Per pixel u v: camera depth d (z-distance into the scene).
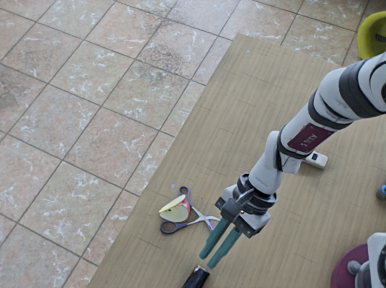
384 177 0.885
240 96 1.007
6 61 2.206
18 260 1.672
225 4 2.346
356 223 0.838
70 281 1.621
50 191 1.817
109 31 2.281
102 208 1.767
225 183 0.895
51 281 1.625
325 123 0.458
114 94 2.065
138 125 1.967
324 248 0.816
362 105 0.396
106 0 2.405
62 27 2.313
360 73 0.385
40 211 1.773
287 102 0.992
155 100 2.036
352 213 0.849
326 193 0.873
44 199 1.800
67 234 1.717
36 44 2.257
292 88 1.012
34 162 1.893
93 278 0.807
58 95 2.077
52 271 1.644
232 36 2.222
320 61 1.050
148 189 0.896
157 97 2.044
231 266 0.807
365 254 0.761
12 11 2.395
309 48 2.157
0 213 1.778
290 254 0.813
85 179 1.839
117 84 2.098
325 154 0.919
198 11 2.328
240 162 0.918
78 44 2.243
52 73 2.150
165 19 2.308
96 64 2.167
